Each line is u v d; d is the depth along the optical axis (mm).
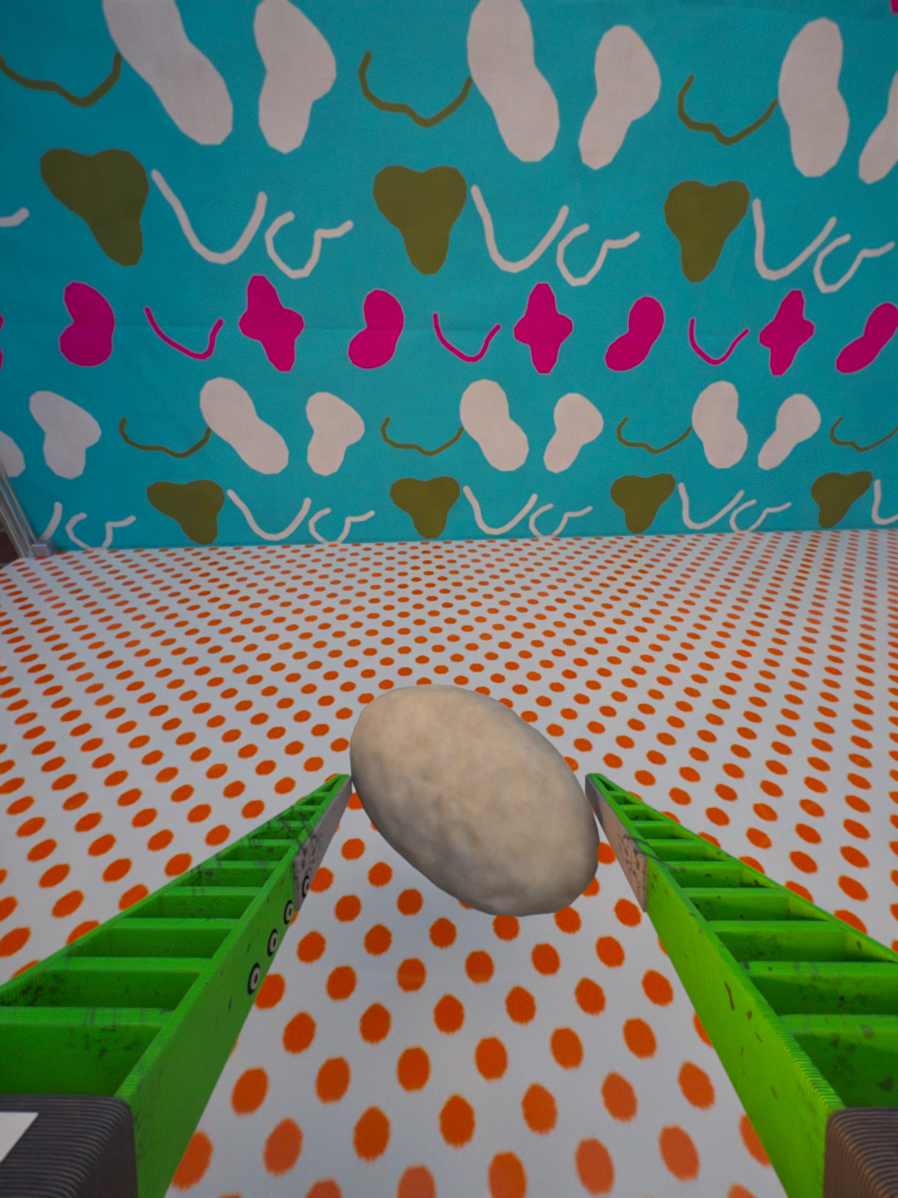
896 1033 61
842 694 404
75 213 467
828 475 699
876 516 744
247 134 451
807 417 650
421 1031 205
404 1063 196
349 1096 187
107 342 523
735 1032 69
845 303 581
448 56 438
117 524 627
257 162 461
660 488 682
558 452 639
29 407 548
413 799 136
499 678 416
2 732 352
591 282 542
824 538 720
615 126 475
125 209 469
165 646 450
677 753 344
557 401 605
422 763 138
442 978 222
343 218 490
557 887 123
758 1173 171
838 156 506
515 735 139
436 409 595
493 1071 194
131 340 525
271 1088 189
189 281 503
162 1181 59
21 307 500
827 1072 61
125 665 424
